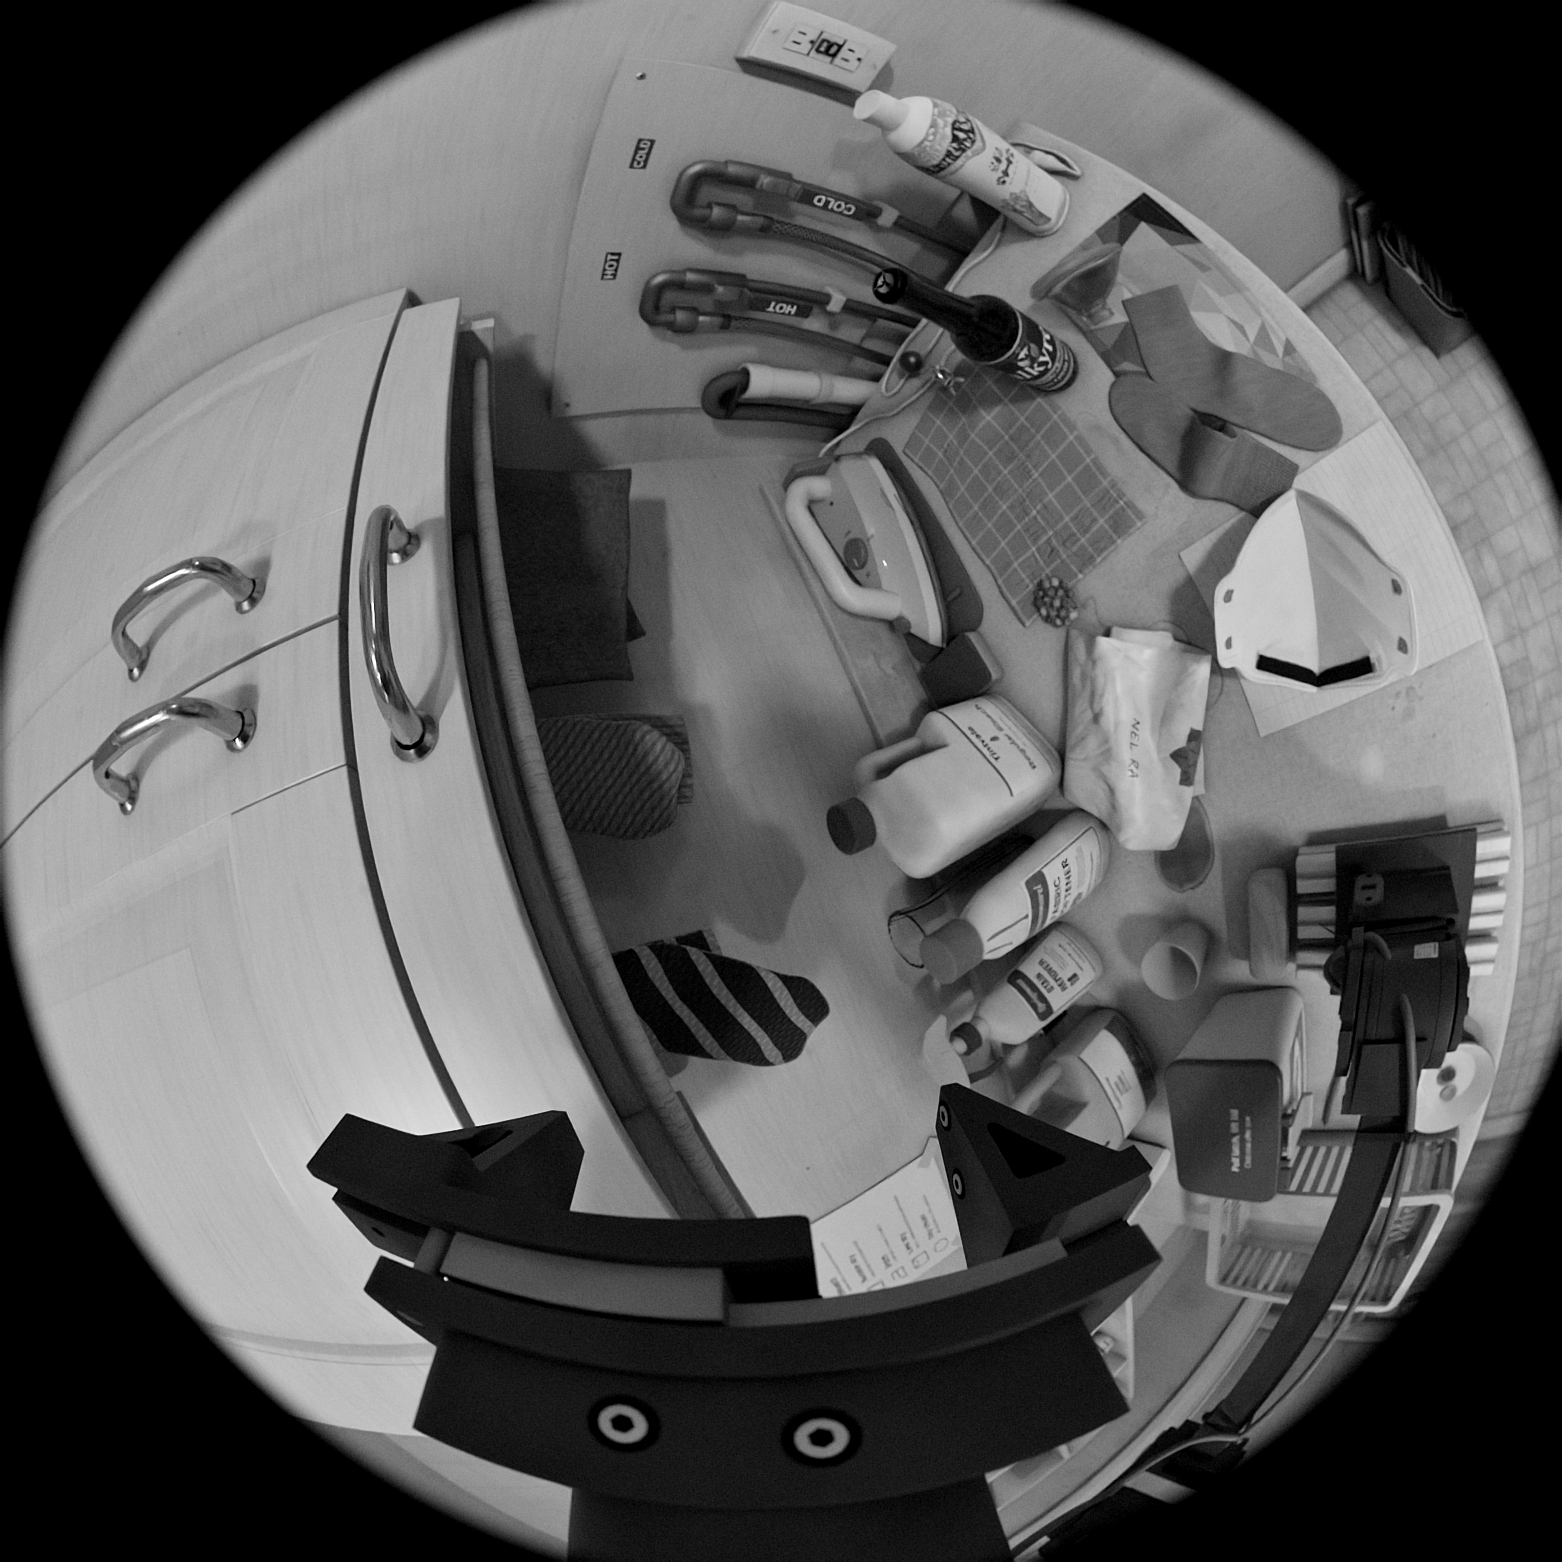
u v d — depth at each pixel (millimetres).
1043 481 402
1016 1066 564
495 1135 76
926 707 651
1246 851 326
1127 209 164
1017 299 317
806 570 638
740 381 481
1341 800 234
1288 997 275
